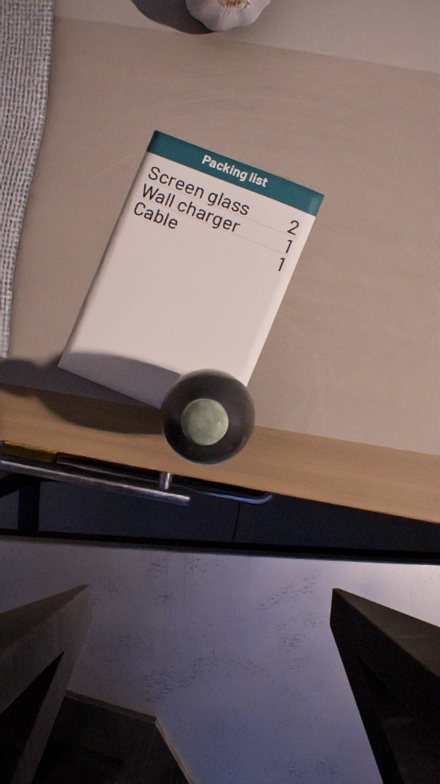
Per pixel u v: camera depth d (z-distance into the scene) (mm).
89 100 336
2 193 333
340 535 1136
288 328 328
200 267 331
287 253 329
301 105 330
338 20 329
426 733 103
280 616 488
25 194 331
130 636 493
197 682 490
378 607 119
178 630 492
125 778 469
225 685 489
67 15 337
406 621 109
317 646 486
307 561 487
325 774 484
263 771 487
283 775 486
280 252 329
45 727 109
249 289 329
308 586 487
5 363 336
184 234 332
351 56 329
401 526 1130
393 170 327
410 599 483
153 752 482
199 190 332
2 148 333
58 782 438
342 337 327
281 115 330
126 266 333
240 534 1145
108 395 333
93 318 333
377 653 107
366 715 112
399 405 325
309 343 328
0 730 103
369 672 115
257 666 488
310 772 485
